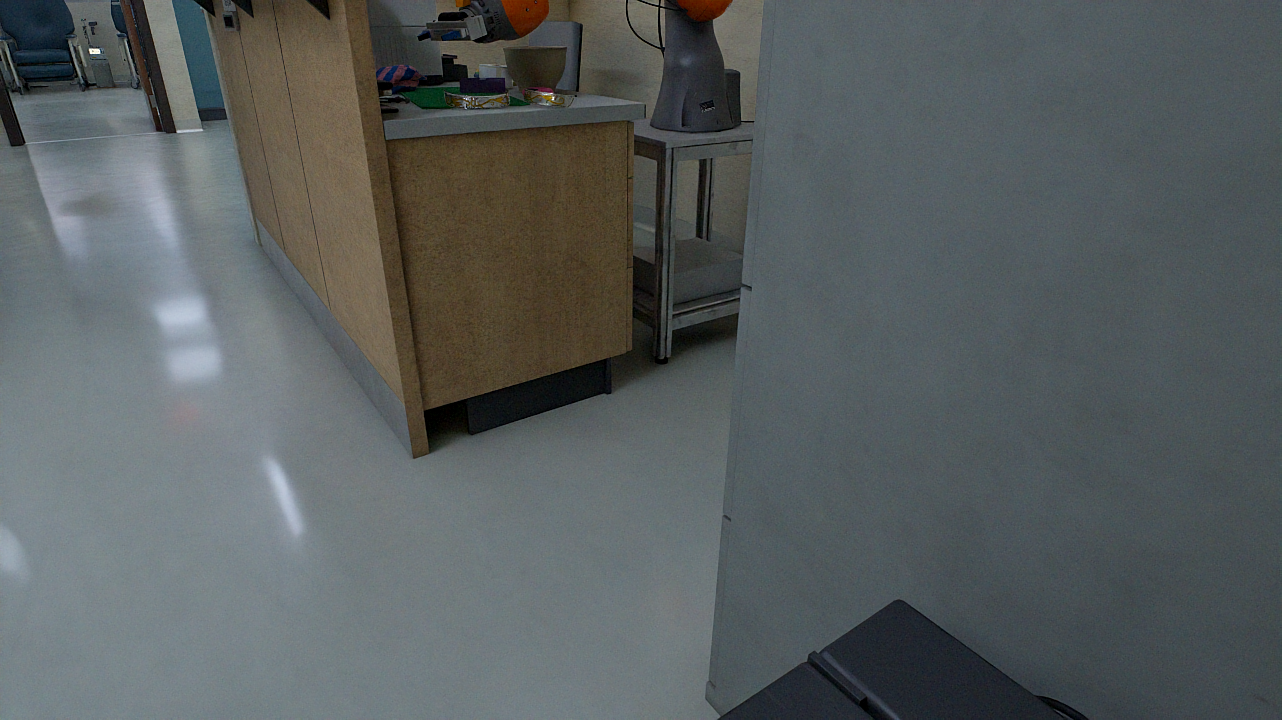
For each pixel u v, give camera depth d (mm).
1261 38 360
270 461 1591
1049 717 514
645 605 1221
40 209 3596
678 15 1885
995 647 598
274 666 1090
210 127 6209
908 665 556
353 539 1361
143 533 1362
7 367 1986
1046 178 469
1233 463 420
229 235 3192
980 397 552
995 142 492
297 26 1506
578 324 1750
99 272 2724
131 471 1545
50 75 8834
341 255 1705
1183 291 420
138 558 1299
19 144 5350
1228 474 423
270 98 1989
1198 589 453
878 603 701
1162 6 392
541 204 1565
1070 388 491
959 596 616
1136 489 471
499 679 1079
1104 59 423
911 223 564
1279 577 413
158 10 5551
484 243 1521
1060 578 533
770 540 822
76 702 1020
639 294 2158
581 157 1579
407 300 1468
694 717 1025
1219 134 386
